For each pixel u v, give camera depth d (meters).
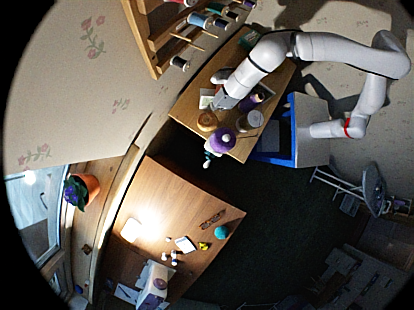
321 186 1.870
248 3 0.314
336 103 0.868
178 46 0.260
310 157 0.751
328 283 1.788
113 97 0.208
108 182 0.398
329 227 2.001
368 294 0.781
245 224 1.555
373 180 0.956
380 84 0.234
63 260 0.216
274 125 1.269
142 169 0.620
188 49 0.381
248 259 1.579
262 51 0.260
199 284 1.405
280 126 1.654
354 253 1.845
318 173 1.842
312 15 0.431
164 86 0.421
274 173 1.638
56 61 0.055
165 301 0.611
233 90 0.389
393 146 0.673
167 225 0.648
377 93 0.256
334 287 1.393
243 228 1.549
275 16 0.558
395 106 0.459
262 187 1.600
